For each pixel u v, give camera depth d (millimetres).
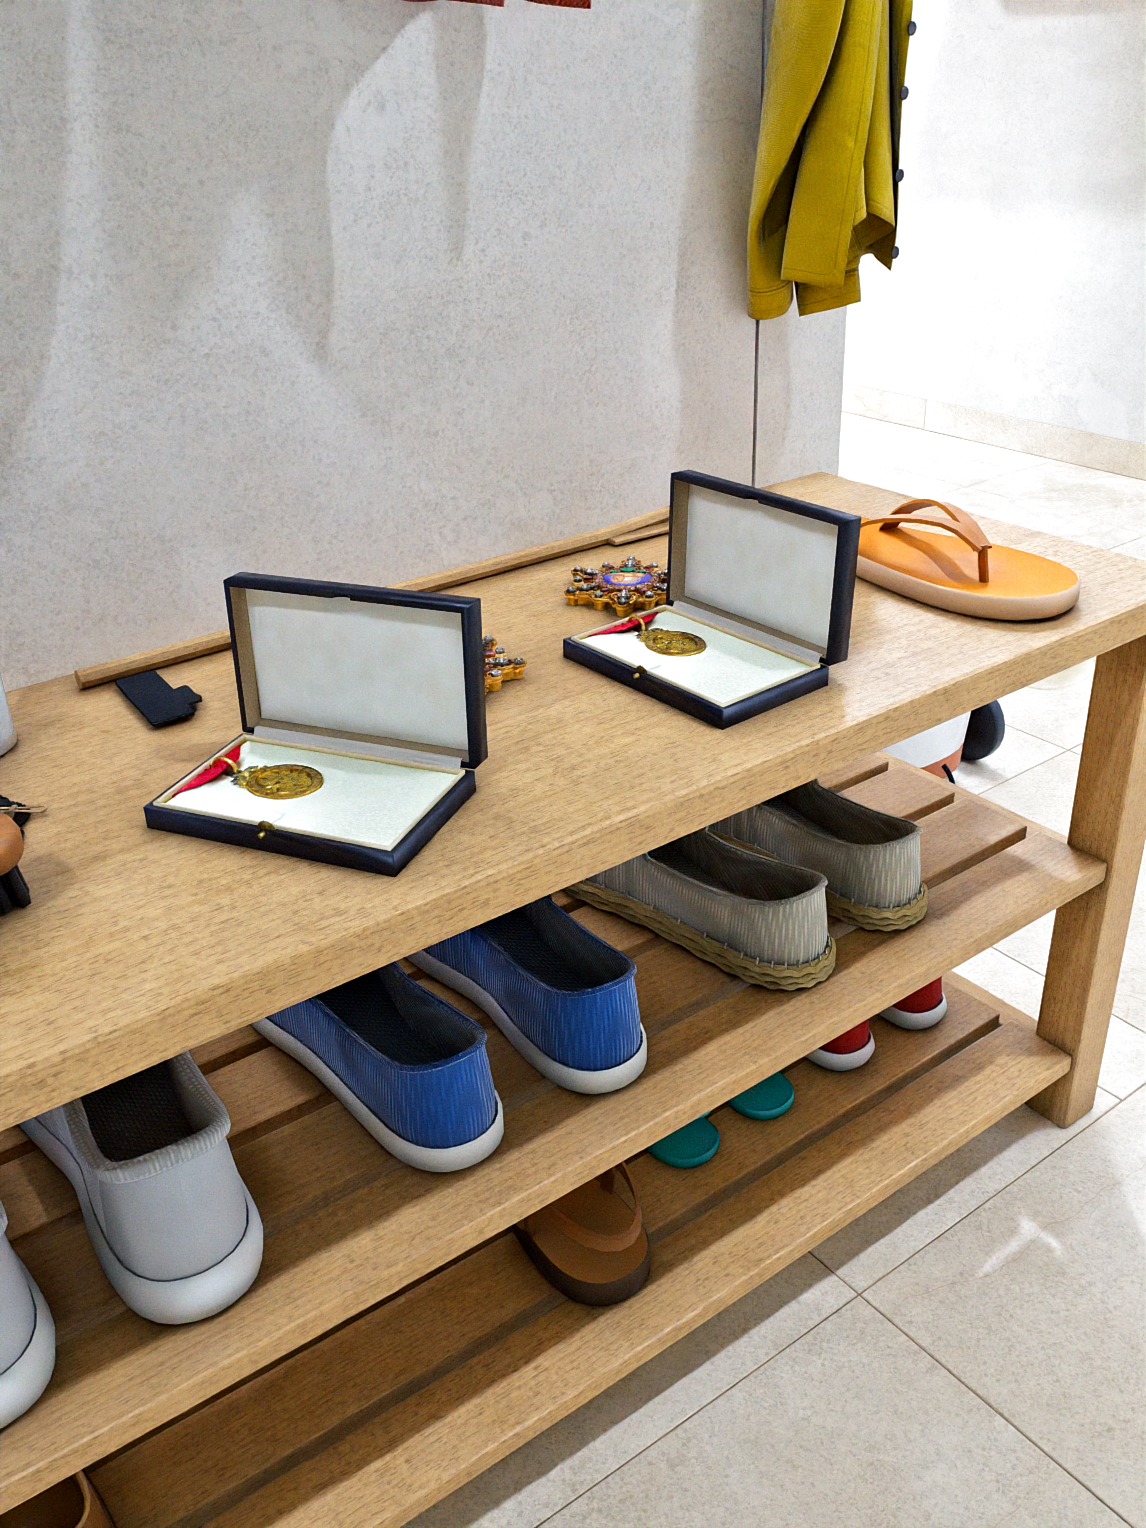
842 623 714
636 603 836
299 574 853
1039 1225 962
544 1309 838
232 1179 613
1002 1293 910
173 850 596
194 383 768
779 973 811
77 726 716
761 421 1046
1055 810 1486
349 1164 701
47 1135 698
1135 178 2423
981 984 1215
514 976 763
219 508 805
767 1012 800
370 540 875
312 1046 758
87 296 716
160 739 698
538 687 737
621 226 903
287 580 639
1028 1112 1066
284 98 740
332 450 836
